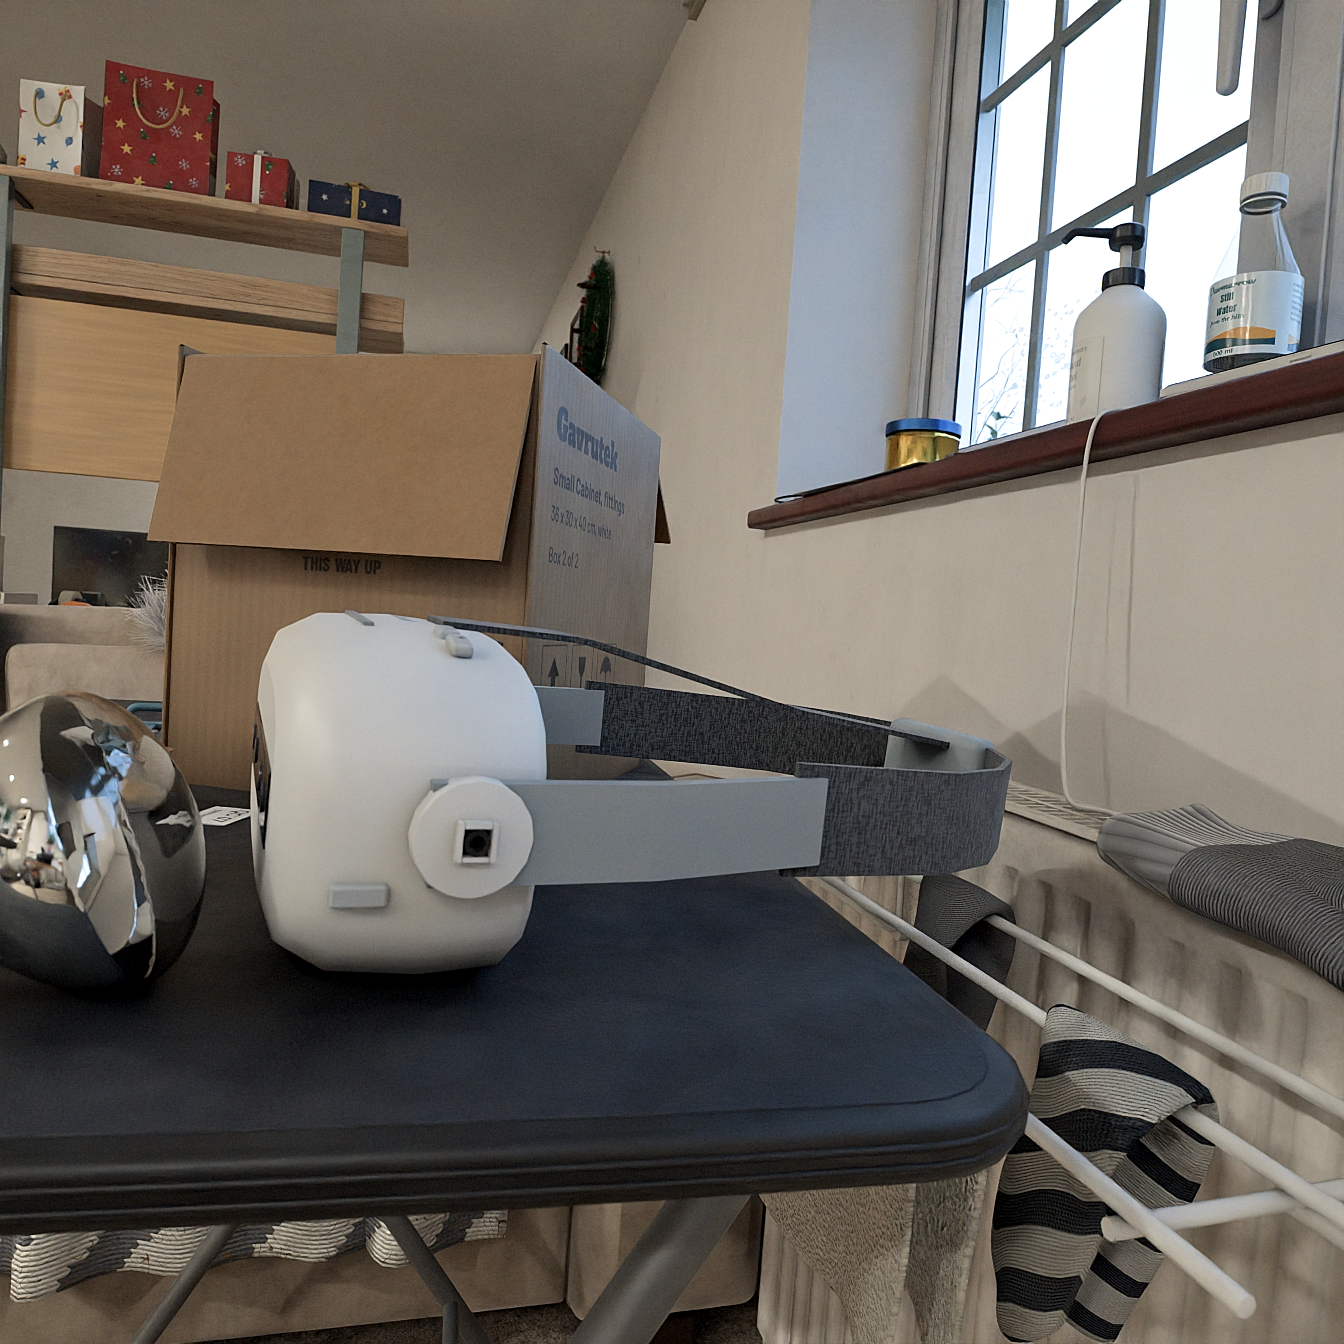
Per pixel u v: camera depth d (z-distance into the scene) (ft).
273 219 5.861
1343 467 1.679
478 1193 0.618
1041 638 2.479
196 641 1.677
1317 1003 1.269
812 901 1.237
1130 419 2.064
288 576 1.630
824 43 4.306
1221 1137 0.946
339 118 8.138
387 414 1.549
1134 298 2.504
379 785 0.757
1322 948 1.182
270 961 0.900
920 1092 0.730
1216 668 1.929
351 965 0.807
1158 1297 1.499
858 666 3.490
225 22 6.833
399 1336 3.583
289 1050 0.726
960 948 1.772
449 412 1.526
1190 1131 1.038
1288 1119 1.328
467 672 0.844
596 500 1.797
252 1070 0.691
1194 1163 1.042
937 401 4.336
